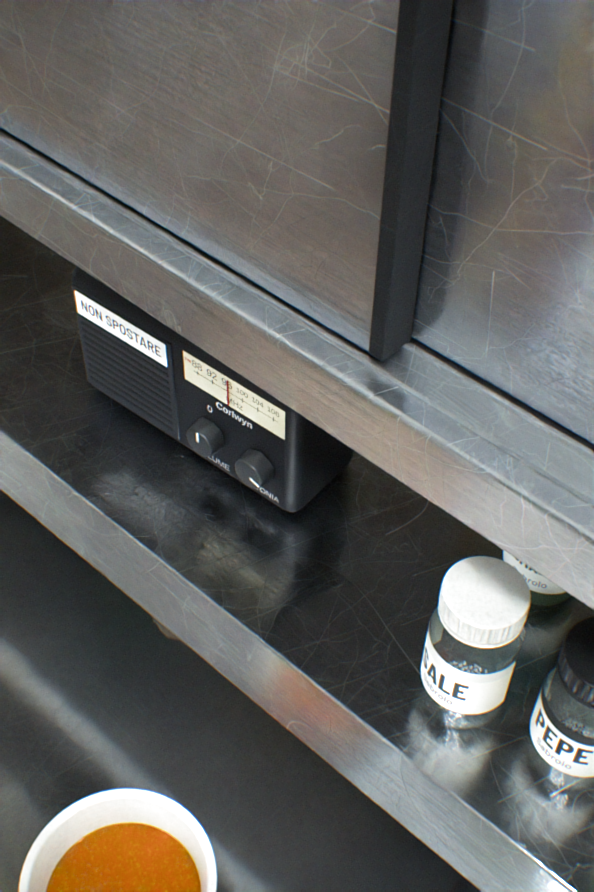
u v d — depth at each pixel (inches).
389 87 16.66
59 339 41.31
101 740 42.97
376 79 16.75
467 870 31.75
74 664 45.17
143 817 39.07
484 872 31.04
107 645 45.79
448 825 30.95
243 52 18.42
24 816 40.91
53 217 24.46
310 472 34.66
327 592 34.01
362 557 34.91
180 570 34.46
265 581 34.24
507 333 19.11
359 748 32.19
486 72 16.40
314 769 42.33
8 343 41.12
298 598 33.85
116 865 38.32
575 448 19.27
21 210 25.30
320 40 17.09
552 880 28.50
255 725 43.50
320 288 20.52
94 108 22.32
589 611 33.71
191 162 21.09
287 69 17.94
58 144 24.02
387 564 34.75
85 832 38.89
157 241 23.01
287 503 35.19
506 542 19.72
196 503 36.24
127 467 37.21
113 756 42.54
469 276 18.98
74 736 43.07
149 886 37.86
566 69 15.45
